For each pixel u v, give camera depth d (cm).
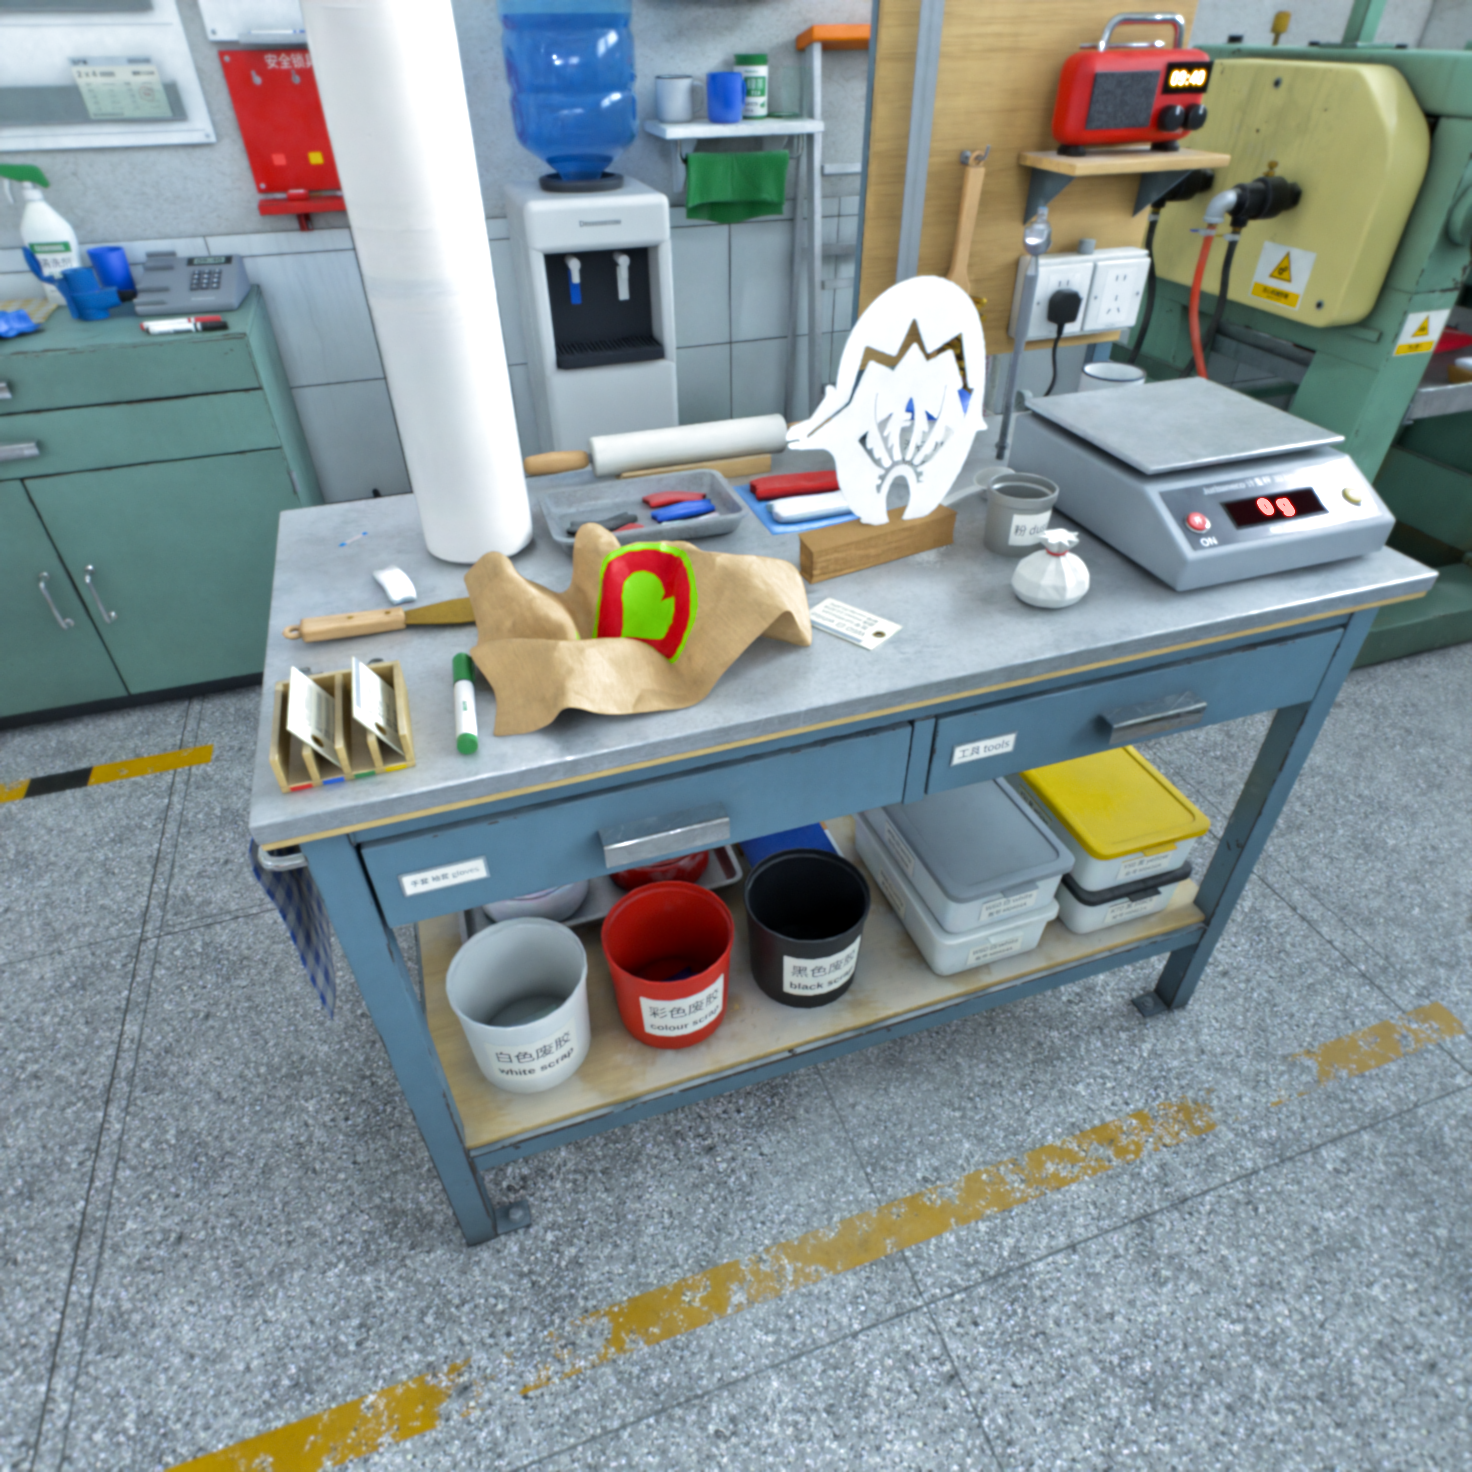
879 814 135.4
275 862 85.8
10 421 173.6
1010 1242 122.7
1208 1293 117.7
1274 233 180.8
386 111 76.6
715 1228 124.4
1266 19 252.0
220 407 183.6
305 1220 125.5
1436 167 160.2
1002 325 128.2
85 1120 137.0
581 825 84.9
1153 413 109.8
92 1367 112.0
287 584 99.8
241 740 208.4
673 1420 107.4
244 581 204.9
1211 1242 122.6
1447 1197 127.1
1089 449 105.8
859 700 83.2
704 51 214.3
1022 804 130.5
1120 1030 148.1
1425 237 164.2
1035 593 93.4
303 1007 152.3
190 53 185.2
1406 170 159.6
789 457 127.3
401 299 85.6
